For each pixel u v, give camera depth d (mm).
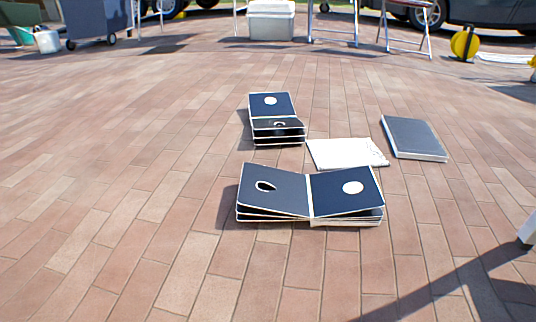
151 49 2350
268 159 888
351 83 1493
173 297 499
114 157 899
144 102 1290
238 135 1010
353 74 1636
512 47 3544
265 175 733
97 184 778
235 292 517
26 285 484
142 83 1536
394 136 972
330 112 1173
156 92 1395
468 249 570
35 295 467
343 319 463
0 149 957
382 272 544
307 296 509
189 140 984
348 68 1741
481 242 583
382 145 961
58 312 442
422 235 620
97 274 523
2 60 2641
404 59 2096
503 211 667
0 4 2814
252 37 2460
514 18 3650
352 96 1332
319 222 651
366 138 990
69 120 1171
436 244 593
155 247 600
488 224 630
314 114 1154
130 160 884
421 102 1320
